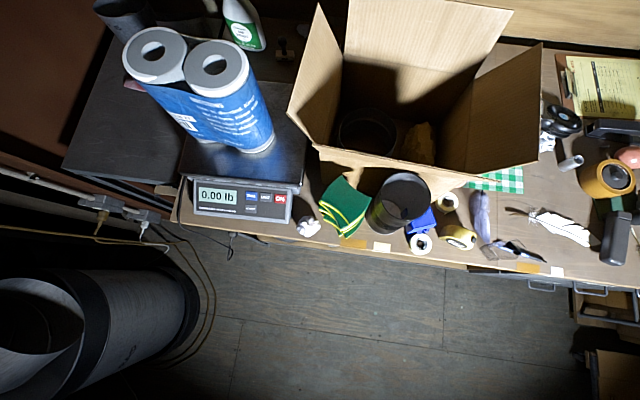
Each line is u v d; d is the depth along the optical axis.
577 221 0.688
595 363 1.293
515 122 0.451
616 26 0.755
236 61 0.434
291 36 0.832
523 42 0.880
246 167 0.632
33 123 0.796
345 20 0.892
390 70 0.589
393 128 0.656
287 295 1.509
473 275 1.529
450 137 0.627
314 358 1.432
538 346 1.439
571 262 0.664
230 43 0.443
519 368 1.415
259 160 0.636
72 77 0.887
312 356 1.434
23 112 0.767
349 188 0.514
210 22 0.896
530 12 0.751
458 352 1.437
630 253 0.668
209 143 0.648
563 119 0.699
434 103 0.660
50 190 1.521
